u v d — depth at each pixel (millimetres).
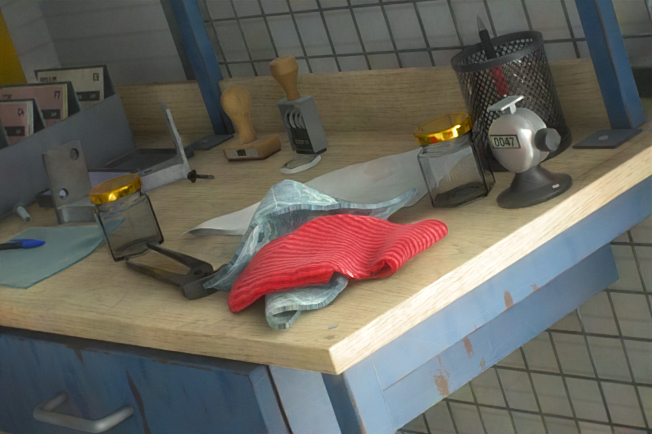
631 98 1625
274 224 1572
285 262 1491
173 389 1551
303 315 1453
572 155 1618
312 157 1882
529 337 1634
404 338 1437
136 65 2374
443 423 2197
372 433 1414
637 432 1945
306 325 1429
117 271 1734
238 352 1465
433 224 1513
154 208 1907
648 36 1653
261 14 2069
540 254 1523
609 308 1898
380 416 1418
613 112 1634
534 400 2051
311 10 1997
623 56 1617
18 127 2120
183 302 1582
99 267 1766
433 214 1588
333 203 1543
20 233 1983
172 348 1541
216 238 1731
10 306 1741
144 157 2122
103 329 1618
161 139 2196
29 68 2488
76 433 1725
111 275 1728
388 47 1989
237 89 1949
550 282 1649
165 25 2288
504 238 1472
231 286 1563
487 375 2096
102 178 2041
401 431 2198
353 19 1956
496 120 1533
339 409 1419
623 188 1552
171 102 2175
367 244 1517
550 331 1920
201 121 2145
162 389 1565
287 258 1498
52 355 1695
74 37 2459
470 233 1509
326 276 1457
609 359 1931
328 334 1395
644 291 1794
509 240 1475
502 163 1545
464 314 1474
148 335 1562
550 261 1531
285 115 1911
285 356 1416
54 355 1692
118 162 2129
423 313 1422
